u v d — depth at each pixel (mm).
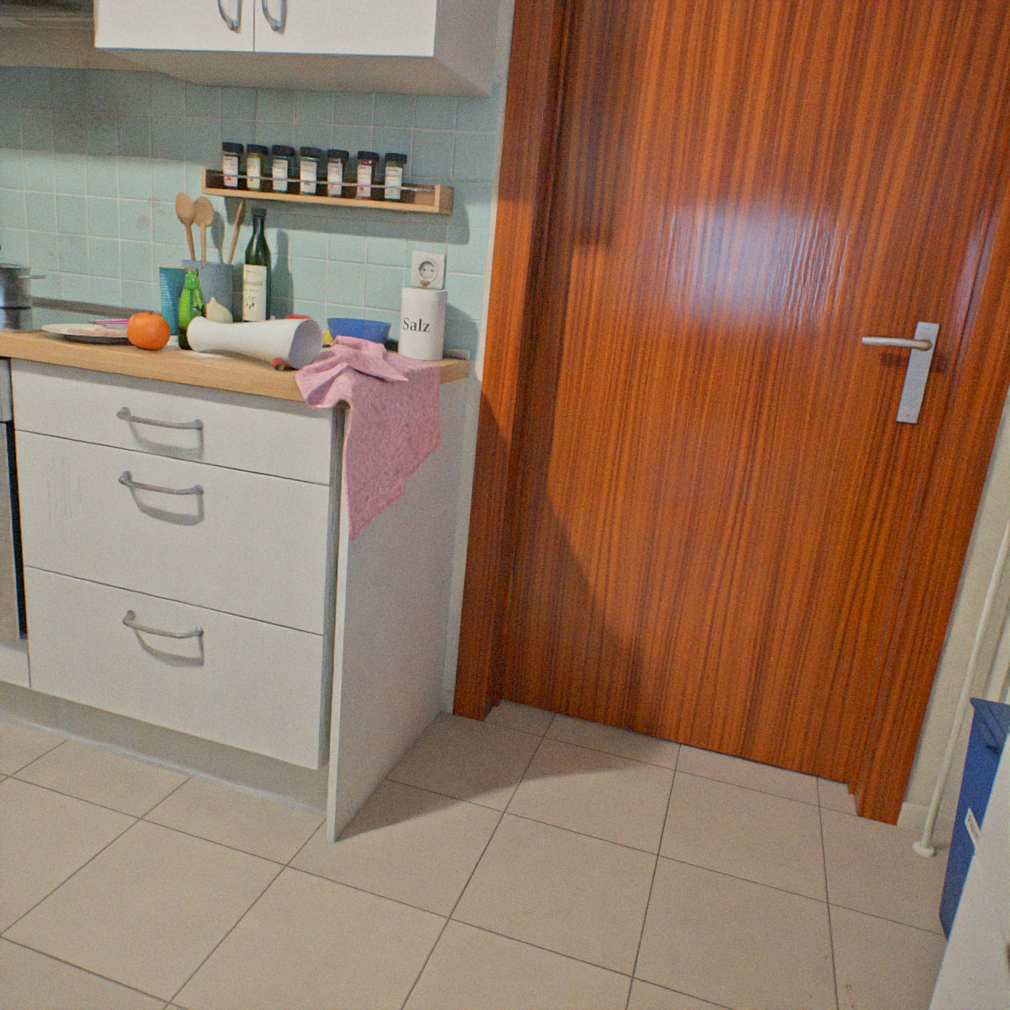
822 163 1729
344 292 2000
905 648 1785
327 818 1641
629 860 1684
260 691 1619
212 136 2012
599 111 1836
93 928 1394
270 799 1756
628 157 1840
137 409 1555
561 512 2075
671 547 2011
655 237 1861
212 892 1496
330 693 1614
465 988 1348
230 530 1554
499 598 2089
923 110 1655
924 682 1789
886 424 1805
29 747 1859
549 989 1362
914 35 1631
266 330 1487
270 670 1600
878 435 1815
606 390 1972
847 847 1789
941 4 1607
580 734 2129
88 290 2220
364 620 1610
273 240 2025
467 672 2123
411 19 1484
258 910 1465
